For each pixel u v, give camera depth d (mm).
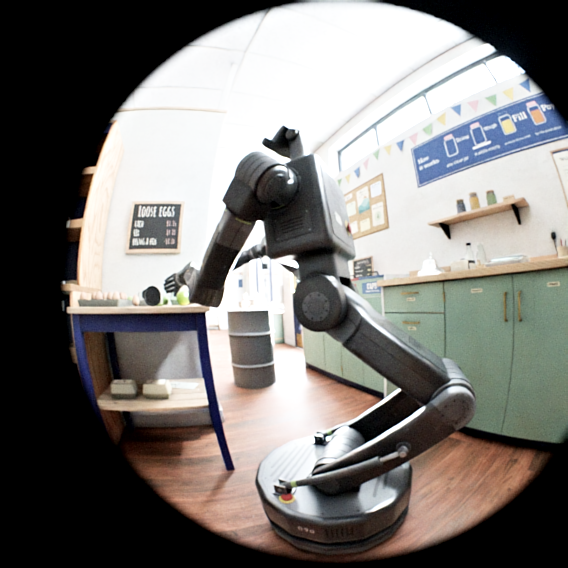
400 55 1596
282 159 3687
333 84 2083
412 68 1761
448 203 1750
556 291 700
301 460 695
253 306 5121
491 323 971
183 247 1340
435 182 1835
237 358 2101
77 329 542
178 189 1318
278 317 4564
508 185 1301
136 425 984
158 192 1235
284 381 2325
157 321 790
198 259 1395
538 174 1088
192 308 858
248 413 1544
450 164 1684
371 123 2616
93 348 766
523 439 764
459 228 1685
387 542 439
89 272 789
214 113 1442
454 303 1151
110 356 928
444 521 482
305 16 1106
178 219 1305
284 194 520
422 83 1819
